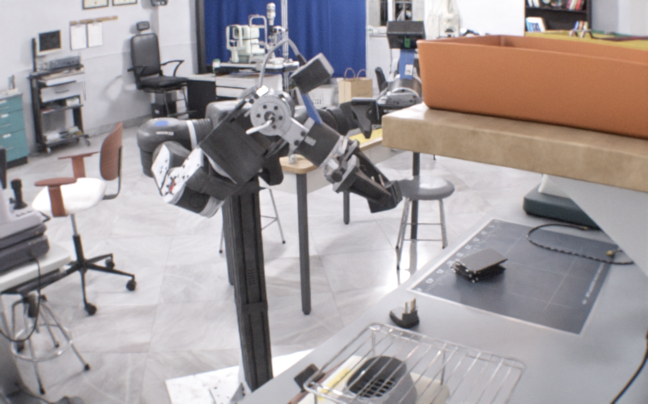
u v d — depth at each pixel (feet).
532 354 2.843
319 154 2.528
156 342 7.907
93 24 20.692
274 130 2.491
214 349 7.796
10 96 16.632
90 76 21.242
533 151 1.024
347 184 2.414
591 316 3.146
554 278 3.674
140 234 11.915
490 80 1.156
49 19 19.039
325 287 9.623
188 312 8.795
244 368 4.291
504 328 3.126
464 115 1.207
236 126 2.593
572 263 3.873
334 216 12.832
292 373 2.802
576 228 4.498
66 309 8.669
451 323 3.223
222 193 2.807
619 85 0.985
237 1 24.506
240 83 21.136
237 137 2.605
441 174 15.722
